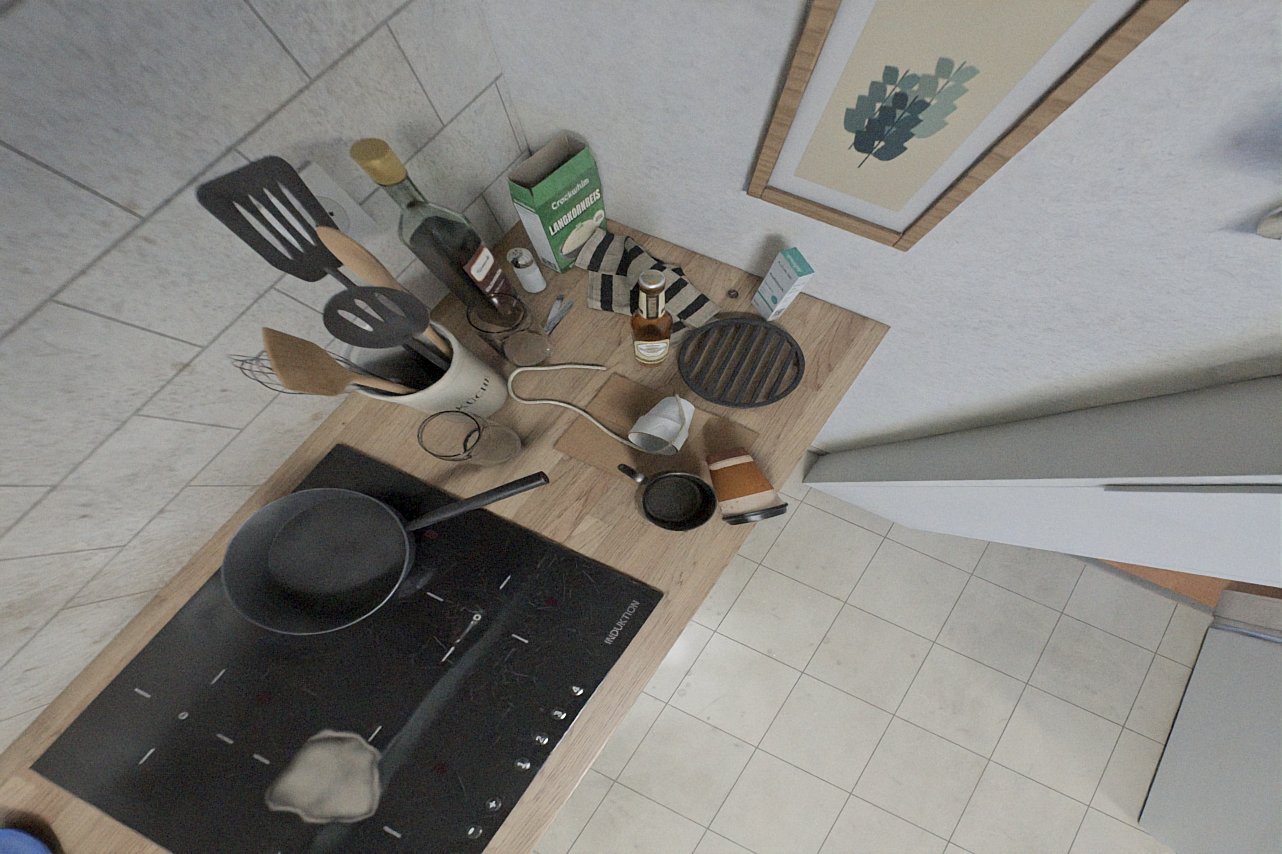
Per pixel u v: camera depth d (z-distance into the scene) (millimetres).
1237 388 429
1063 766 1244
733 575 1367
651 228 610
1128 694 1288
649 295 365
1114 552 735
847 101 324
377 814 448
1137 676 1299
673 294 579
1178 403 472
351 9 313
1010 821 1212
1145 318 409
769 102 362
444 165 462
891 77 297
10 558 354
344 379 315
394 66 360
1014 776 1238
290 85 311
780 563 1375
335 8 305
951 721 1270
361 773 457
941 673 1301
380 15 329
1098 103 272
